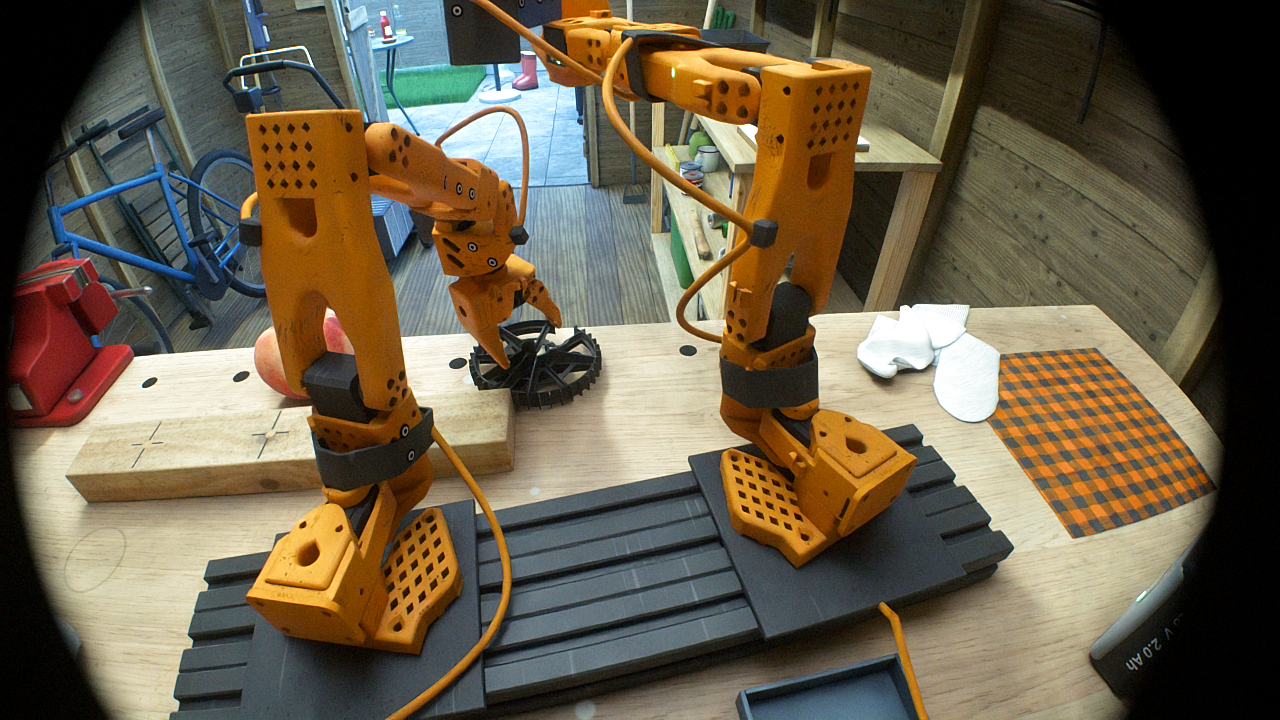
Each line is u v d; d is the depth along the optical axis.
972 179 0.907
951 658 0.308
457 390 0.512
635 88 0.304
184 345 2.100
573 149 3.785
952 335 0.538
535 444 0.457
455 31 0.316
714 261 1.463
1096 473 0.407
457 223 0.395
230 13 2.435
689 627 0.294
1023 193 0.785
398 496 0.321
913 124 1.072
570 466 0.437
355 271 0.229
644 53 0.291
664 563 0.325
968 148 0.907
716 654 0.305
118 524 0.394
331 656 0.277
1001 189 0.835
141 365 0.560
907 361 0.503
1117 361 0.519
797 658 0.316
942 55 0.941
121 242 1.937
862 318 0.586
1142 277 0.582
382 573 0.298
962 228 0.951
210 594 0.309
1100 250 0.648
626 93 0.314
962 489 0.358
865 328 0.571
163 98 2.093
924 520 0.334
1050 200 0.730
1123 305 0.618
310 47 2.607
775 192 0.242
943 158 0.931
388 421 0.271
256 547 0.382
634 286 2.326
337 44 2.578
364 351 0.246
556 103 4.860
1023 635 0.314
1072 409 0.465
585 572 0.329
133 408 0.504
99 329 0.560
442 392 0.511
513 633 0.294
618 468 0.434
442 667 0.274
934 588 0.301
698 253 1.473
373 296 0.237
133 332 2.009
